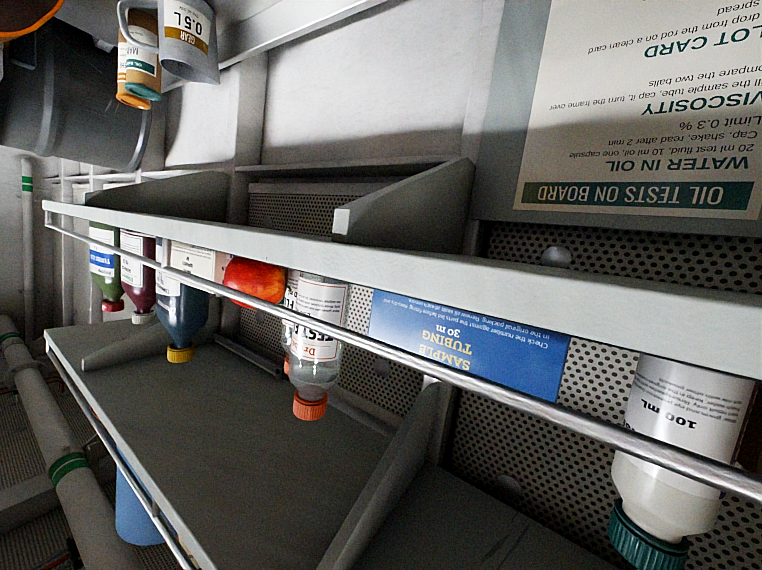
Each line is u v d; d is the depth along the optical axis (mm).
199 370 554
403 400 463
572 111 291
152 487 315
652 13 257
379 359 484
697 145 244
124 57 622
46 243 1899
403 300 193
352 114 539
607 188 278
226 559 250
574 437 337
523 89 315
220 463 348
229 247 215
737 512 268
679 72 249
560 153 298
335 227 169
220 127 791
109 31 635
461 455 413
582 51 285
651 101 259
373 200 181
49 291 1949
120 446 371
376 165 438
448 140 439
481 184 343
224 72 772
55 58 676
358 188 497
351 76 537
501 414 381
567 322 99
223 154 787
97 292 1325
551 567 278
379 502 280
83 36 742
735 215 234
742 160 231
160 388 481
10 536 829
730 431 127
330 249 159
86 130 769
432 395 366
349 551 243
